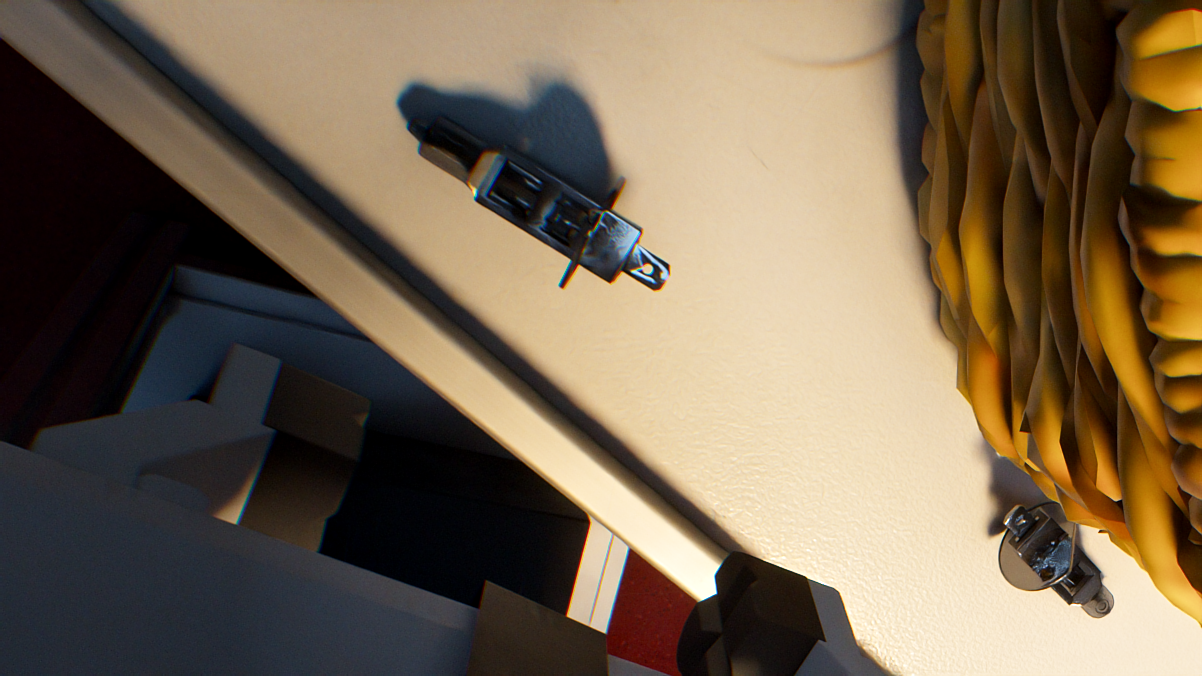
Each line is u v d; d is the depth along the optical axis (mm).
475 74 240
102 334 652
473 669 94
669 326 277
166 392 837
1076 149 212
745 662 160
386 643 98
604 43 247
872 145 278
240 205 222
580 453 268
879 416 307
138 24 214
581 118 252
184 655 85
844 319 293
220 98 224
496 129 246
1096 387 232
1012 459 309
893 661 340
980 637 348
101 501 90
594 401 278
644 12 248
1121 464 223
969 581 338
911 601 334
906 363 304
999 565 331
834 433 304
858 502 315
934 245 273
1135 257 189
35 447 101
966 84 249
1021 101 225
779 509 307
